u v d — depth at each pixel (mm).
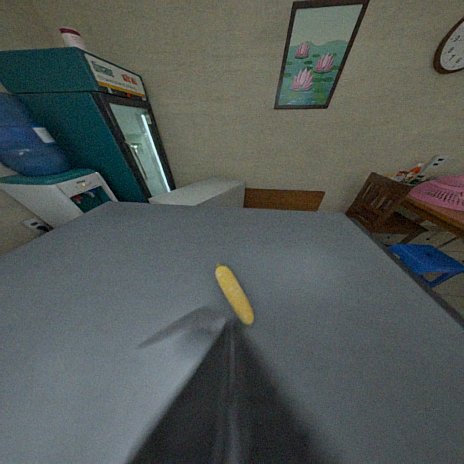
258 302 371
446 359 280
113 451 201
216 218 710
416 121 1115
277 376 261
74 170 909
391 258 498
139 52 1013
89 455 198
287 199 1671
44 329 322
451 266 880
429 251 986
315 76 998
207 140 1374
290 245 549
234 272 447
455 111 1052
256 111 1177
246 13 853
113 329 322
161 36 950
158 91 1154
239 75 1040
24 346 297
